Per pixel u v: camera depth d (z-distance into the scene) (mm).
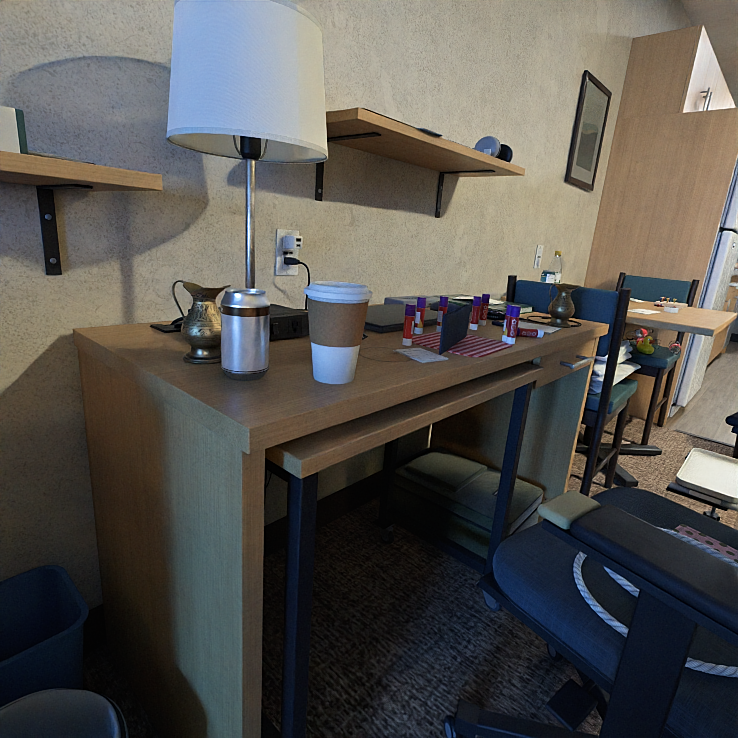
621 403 1666
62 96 788
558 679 1075
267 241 1154
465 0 1485
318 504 1521
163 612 775
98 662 1030
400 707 983
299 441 611
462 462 1677
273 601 1236
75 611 825
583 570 701
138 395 703
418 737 926
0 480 854
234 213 1071
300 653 675
